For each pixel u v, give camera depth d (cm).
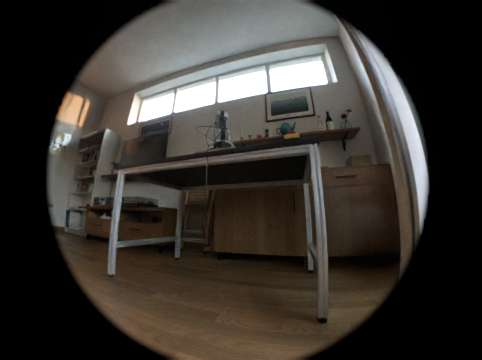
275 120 214.2
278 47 243.4
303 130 202.0
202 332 49.5
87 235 219.9
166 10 185.0
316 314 59.0
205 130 246.0
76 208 263.6
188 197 213.5
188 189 162.6
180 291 82.2
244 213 155.0
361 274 99.7
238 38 236.1
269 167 100.6
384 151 152.8
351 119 187.2
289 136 76.0
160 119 277.8
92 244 186.1
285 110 213.7
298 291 83.0
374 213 123.1
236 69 279.2
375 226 120.7
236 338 46.9
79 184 284.5
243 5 186.1
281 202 147.4
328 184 139.1
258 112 226.4
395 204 119.1
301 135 179.2
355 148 179.1
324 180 140.8
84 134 308.7
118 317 50.2
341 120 190.6
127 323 47.9
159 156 235.6
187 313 61.2
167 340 43.0
